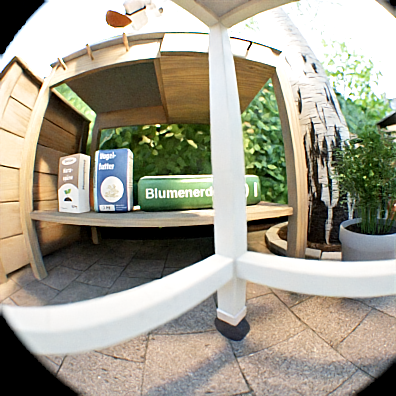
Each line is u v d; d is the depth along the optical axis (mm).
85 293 245
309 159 569
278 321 219
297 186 372
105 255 533
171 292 109
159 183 410
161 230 1003
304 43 491
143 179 405
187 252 668
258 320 235
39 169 336
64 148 512
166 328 211
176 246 747
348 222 323
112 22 197
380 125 1543
